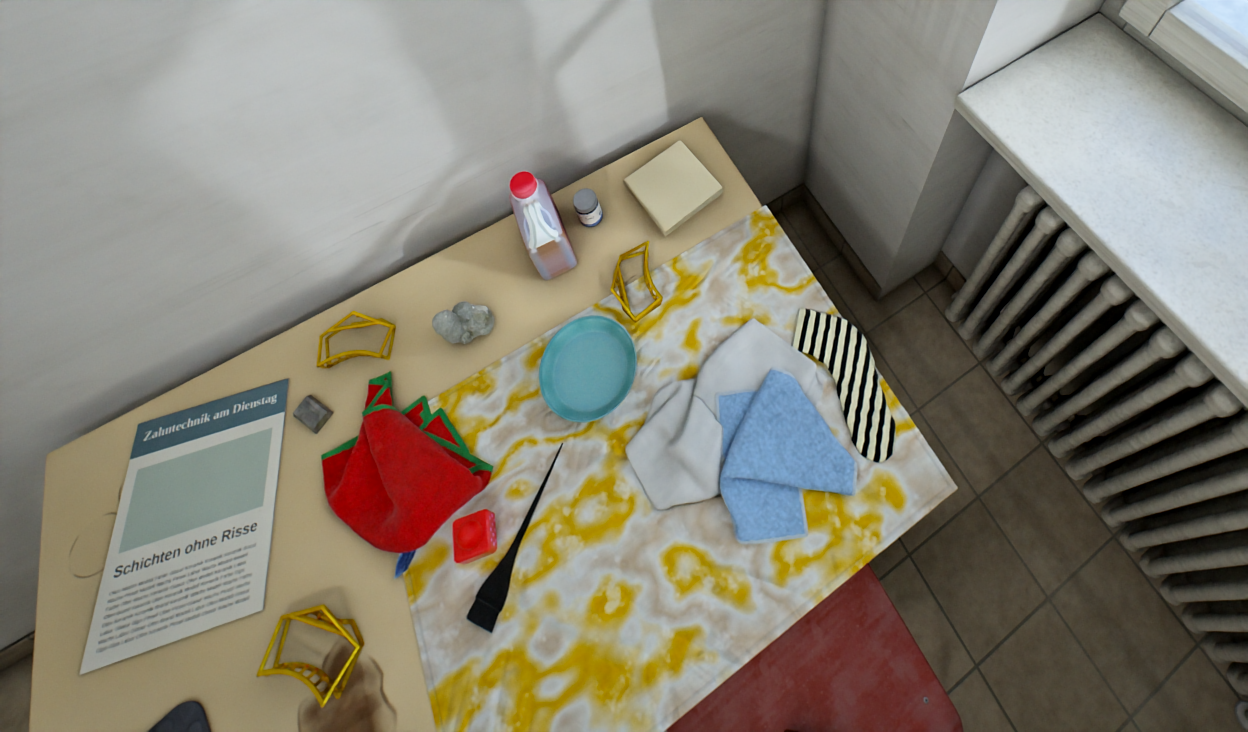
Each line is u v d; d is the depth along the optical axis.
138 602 0.893
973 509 1.538
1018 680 1.357
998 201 1.517
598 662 0.845
